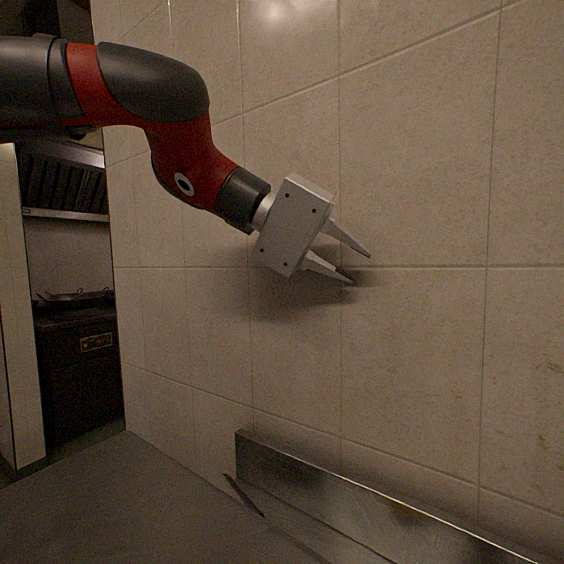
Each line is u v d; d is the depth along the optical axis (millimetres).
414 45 403
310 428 556
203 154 399
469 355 398
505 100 354
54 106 288
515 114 350
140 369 883
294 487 540
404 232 431
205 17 612
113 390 2399
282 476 554
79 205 2774
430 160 404
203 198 432
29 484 273
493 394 387
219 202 428
